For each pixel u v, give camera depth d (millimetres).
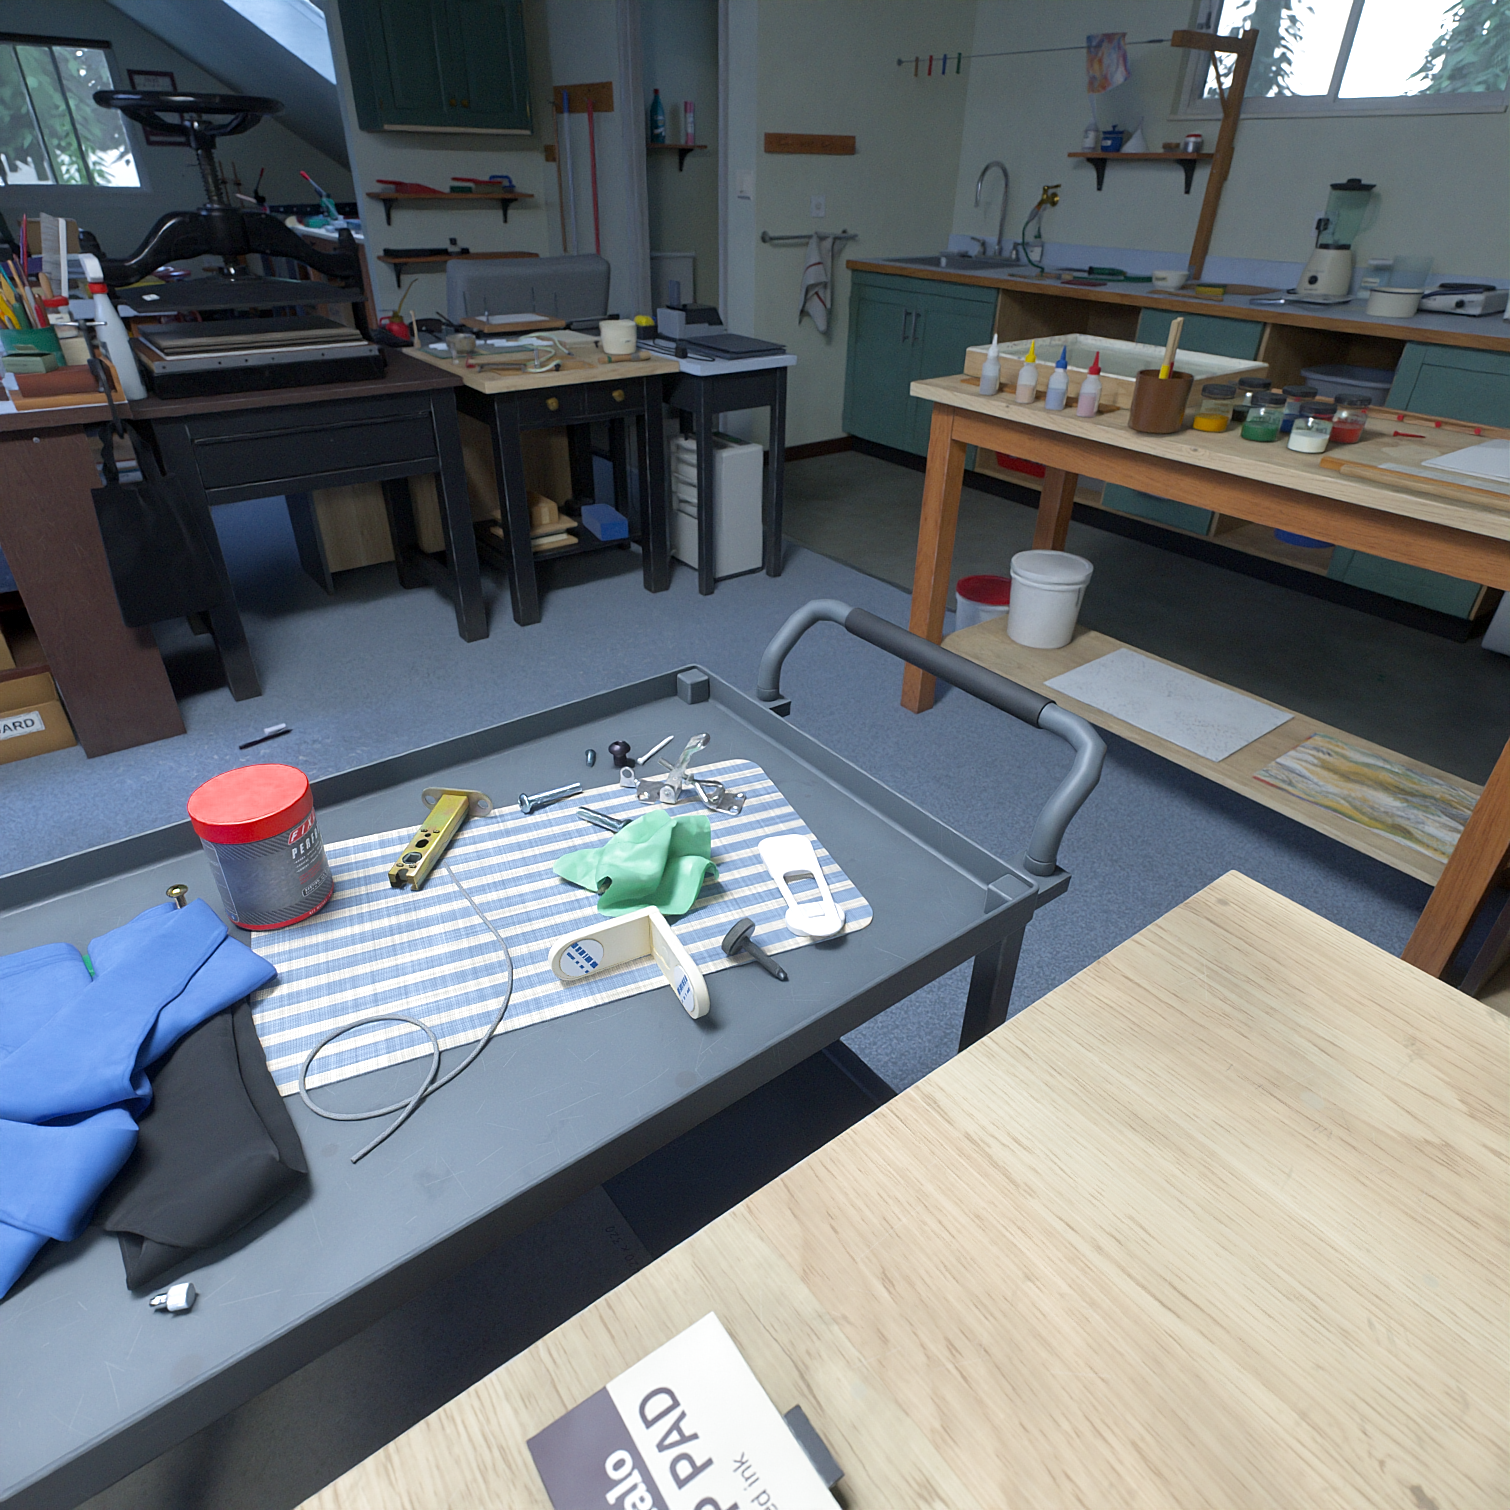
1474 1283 428
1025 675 2437
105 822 2176
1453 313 3156
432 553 3674
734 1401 367
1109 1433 374
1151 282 3882
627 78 4640
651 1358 380
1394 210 3417
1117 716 2255
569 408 2894
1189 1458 368
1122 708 2287
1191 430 1888
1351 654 3044
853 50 4154
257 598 3274
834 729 2588
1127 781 2394
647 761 895
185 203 7990
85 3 7167
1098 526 4053
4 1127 510
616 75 4681
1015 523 4104
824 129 4228
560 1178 503
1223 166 3762
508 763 888
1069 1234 443
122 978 607
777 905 722
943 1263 430
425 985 647
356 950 674
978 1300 416
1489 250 3244
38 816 2191
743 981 657
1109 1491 358
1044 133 4354
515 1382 386
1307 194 3612
